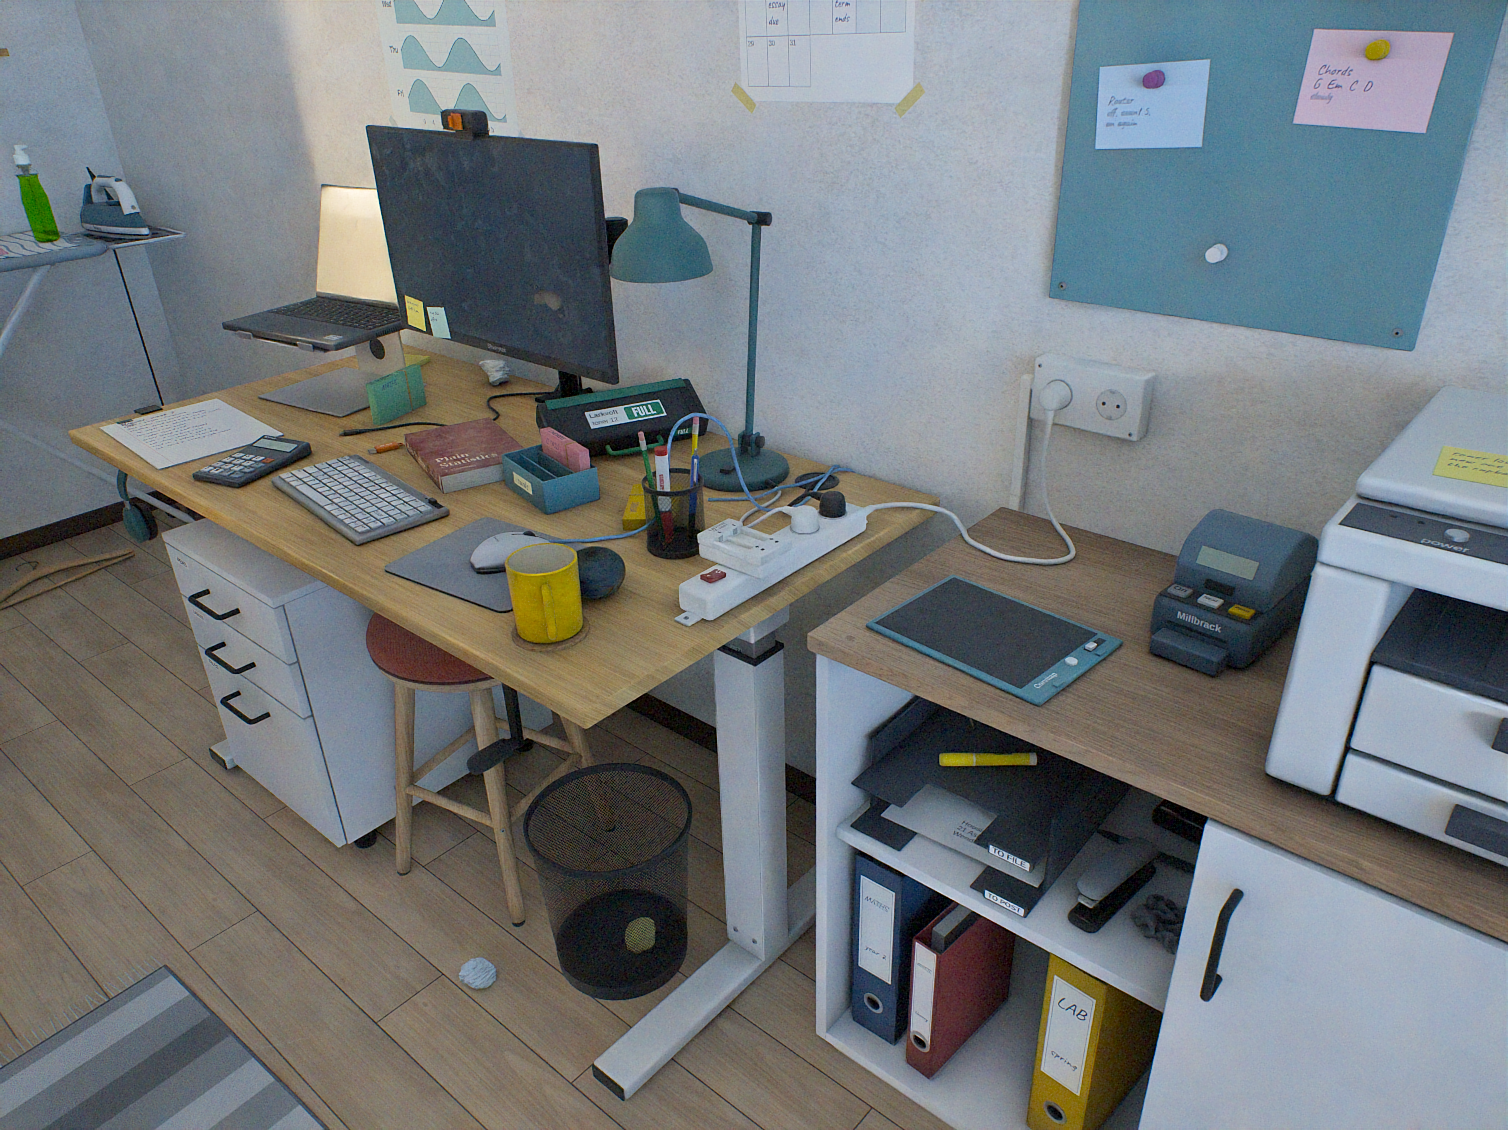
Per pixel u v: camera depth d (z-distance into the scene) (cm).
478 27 192.9
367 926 187.7
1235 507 135.4
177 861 203.6
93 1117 156.2
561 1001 172.4
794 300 169.2
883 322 159.8
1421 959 90.6
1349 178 113.1
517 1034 167.1
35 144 296.9
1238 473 133.6
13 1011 174.1
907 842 138.0
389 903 192.4
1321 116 112.5
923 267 151.8
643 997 172.6
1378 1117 99.2
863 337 163.2
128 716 246.3
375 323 199.1
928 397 159.5
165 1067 163.2
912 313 155.9
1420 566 83.6
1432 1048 93.0
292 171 253.1
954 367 154.7
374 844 206.1
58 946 186.0
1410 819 91.4
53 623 285.2
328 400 205.3
